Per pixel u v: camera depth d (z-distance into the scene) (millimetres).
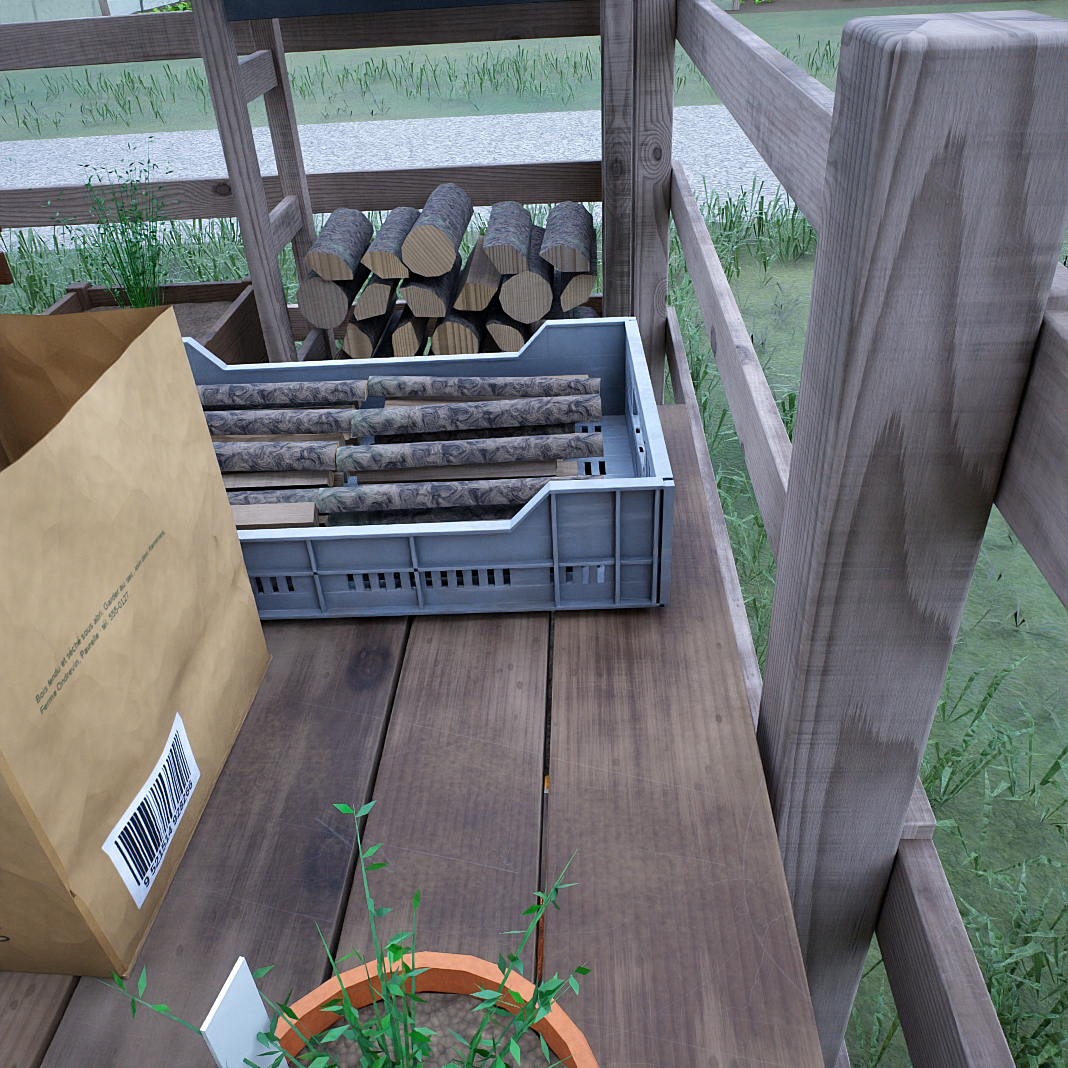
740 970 448
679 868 497
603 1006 437
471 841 518
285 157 2067
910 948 562
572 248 1853
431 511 690
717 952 456
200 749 545
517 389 823
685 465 847
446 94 7118
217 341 1953
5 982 462
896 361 396
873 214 363
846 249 393
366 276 2139
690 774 550
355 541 646
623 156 1740
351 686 628
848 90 385
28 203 2291
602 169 2050
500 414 776
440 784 553
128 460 448
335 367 877
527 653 646
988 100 337
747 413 1114
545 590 668
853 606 472
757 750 563
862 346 393
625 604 666
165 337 502
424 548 649
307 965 462
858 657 491
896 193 357
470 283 1920
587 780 551
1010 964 1079
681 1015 431
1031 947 1066
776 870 493
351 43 2056
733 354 1212
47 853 399
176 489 503
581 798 540
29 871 408
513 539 643
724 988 441
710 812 527
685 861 501
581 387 814
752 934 463
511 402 782
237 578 601
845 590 466
